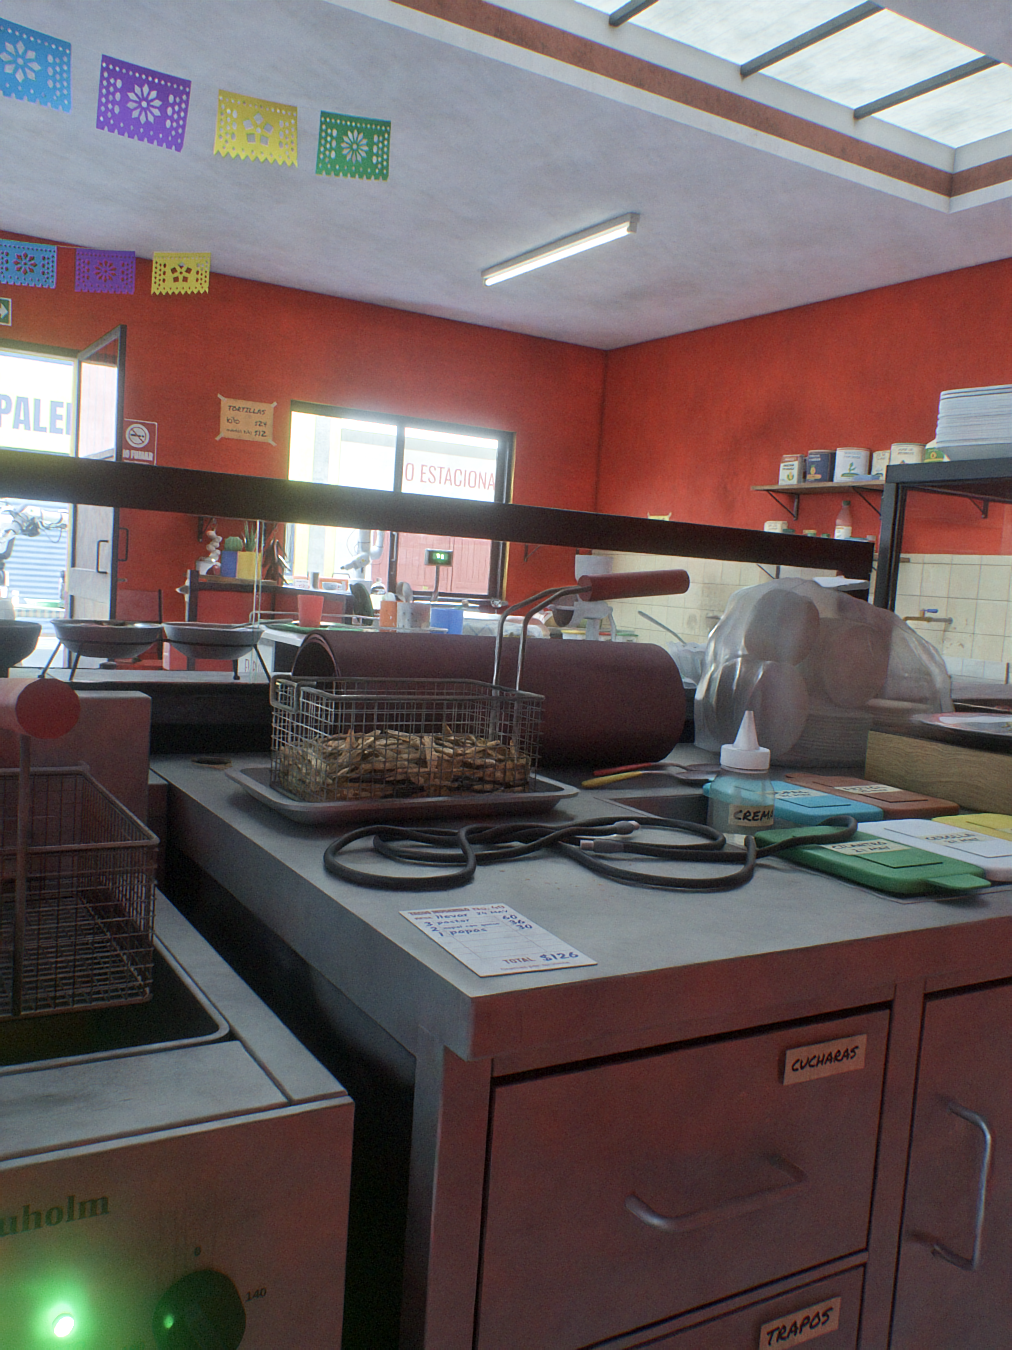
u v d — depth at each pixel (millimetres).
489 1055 593
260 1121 593
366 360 6613
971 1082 851
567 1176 662
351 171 3630
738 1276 746
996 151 4256
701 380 6650
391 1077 698
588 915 743
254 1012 728
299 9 3154
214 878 977
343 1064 762
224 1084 625
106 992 972
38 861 943
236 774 1032
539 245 5223
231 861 926
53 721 495
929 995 828
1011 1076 876
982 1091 859
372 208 4851
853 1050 774
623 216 4712
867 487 5383
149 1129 573
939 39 3581
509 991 597
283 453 6421
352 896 750
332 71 3535
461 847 852
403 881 773
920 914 800
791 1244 769
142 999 742
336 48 3376
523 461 7227
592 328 6845
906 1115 817
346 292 6364
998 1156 878
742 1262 746
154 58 3528
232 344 6208
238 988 767
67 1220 546
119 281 5285
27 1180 535
